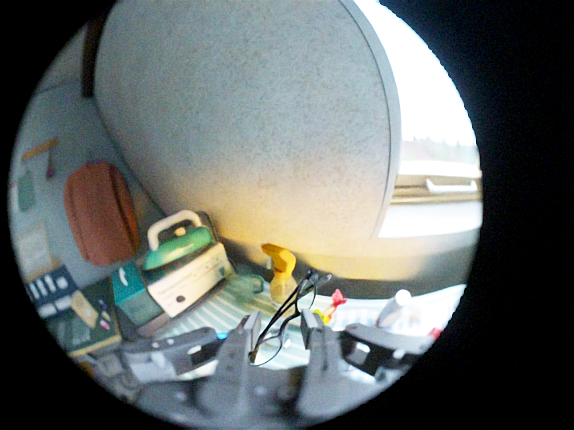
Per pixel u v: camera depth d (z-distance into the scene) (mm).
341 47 67
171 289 291
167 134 346
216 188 415
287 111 179
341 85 110
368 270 289
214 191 432
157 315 241
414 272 158
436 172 105
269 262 267
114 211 669
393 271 224
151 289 249
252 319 75
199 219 471
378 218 201
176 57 158
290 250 466
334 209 258
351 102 119
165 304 265
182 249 377
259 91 174
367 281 293
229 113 225
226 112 226
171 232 1112
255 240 538
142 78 218
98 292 388
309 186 255
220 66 160
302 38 82
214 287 414
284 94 161
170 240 375
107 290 437
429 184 131
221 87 191
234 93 192
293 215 334
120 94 296
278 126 204
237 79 170
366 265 294
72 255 361
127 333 501
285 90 156
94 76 242
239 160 297
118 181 694
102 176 595
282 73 138
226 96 202
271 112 192
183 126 297
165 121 311
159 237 1015
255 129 228
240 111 214
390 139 111
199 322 264
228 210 472
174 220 393
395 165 125
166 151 410
